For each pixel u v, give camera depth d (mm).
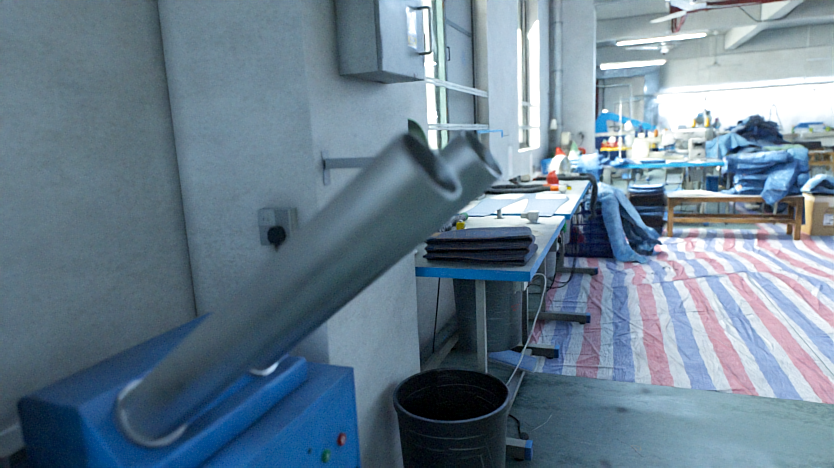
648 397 2423
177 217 1362
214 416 850
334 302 890
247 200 1299
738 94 14408
